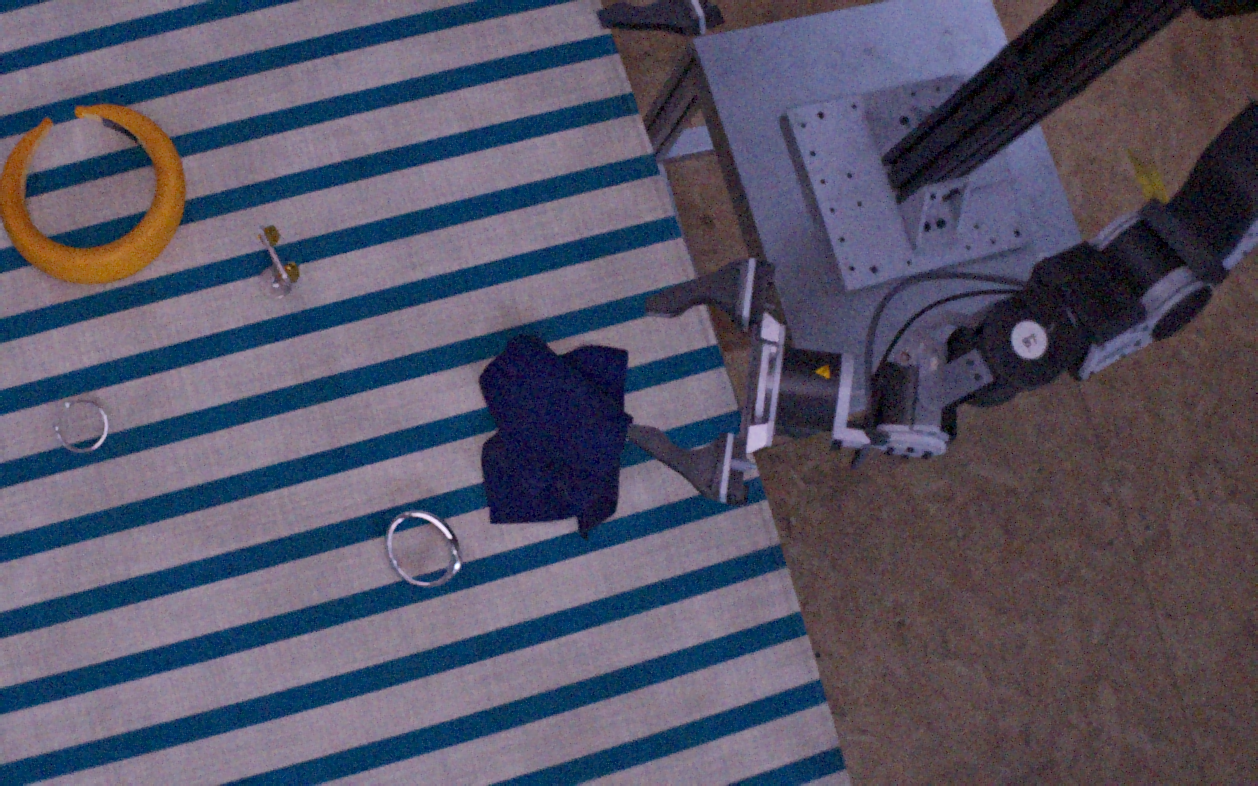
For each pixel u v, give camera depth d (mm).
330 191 1235
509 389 1190
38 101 1236
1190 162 2080
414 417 1199
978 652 1900
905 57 1558
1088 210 2049
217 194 1228
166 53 1252
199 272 1213
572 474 1170
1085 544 1941
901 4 1572
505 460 1180
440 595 1170
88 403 1180
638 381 1218
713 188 2013
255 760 1134
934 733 1873
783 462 1937
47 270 1175
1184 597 1935
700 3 1035
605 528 1190
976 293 932
